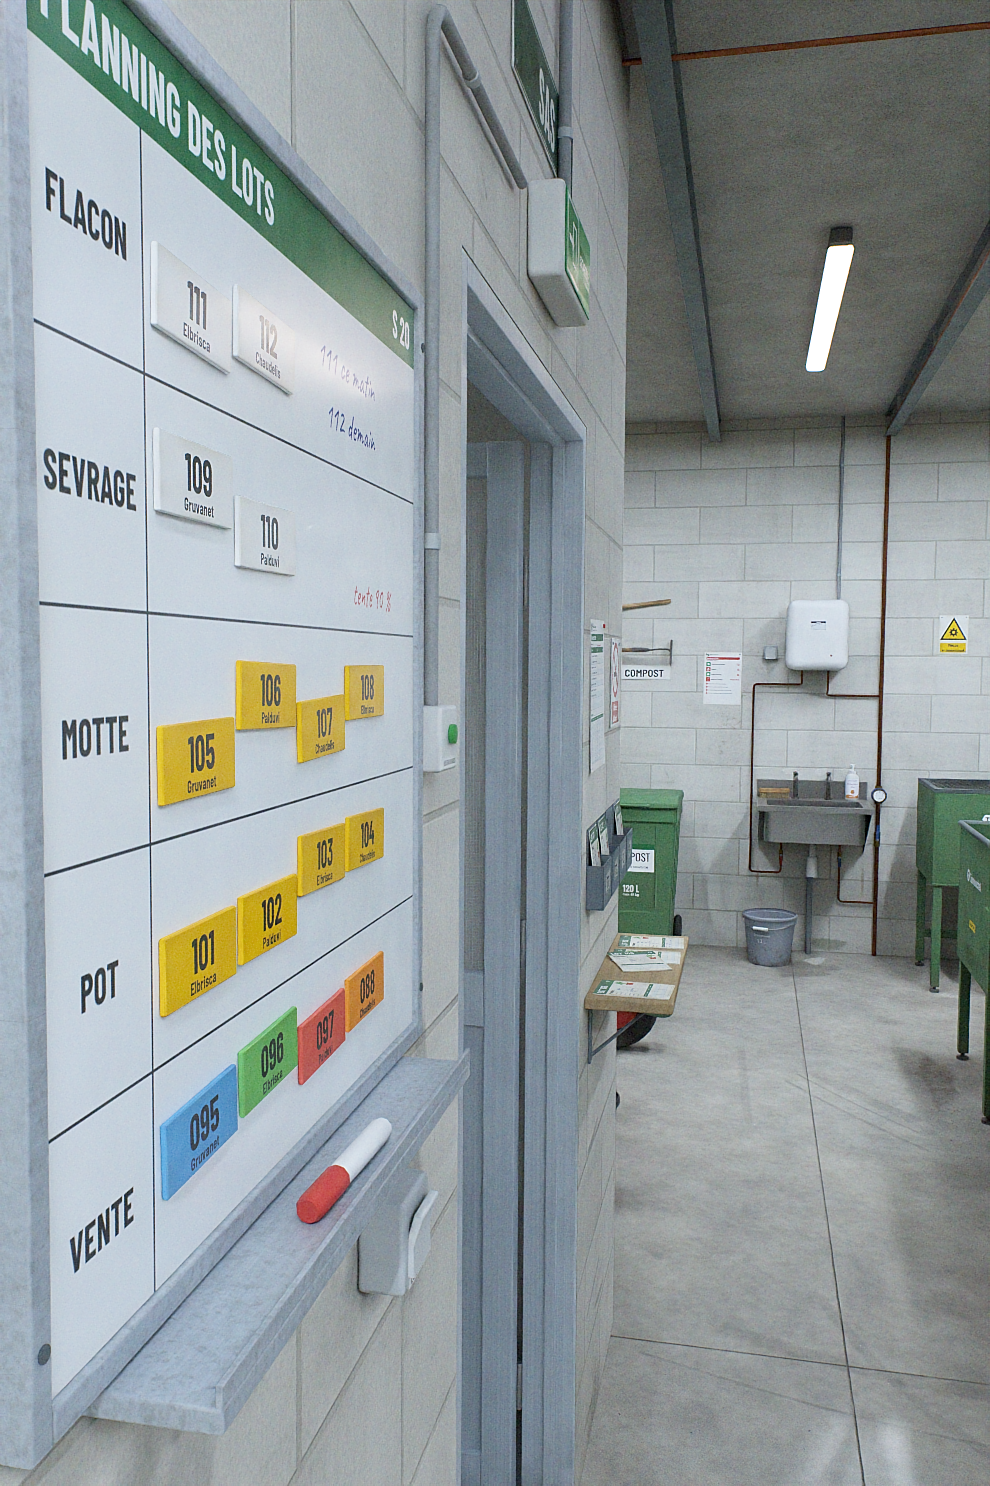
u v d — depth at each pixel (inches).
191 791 24.24
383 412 36.78
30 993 18.89
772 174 131.42
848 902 262.05
